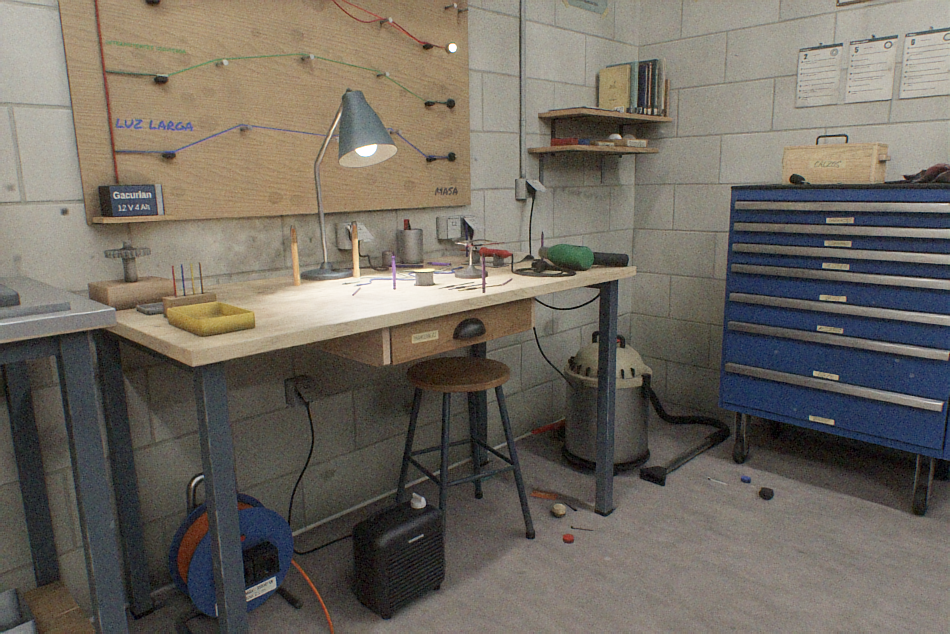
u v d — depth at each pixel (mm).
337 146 1893
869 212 1964
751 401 2306
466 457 2484
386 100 1993
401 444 2245
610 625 1564
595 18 2695
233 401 1794
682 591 1687
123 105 1490
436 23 2090
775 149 2598
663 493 2213
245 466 1844
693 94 2797
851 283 2027
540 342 2712
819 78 2447
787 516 2049
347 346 1454
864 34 2331
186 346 1059
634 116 2628
